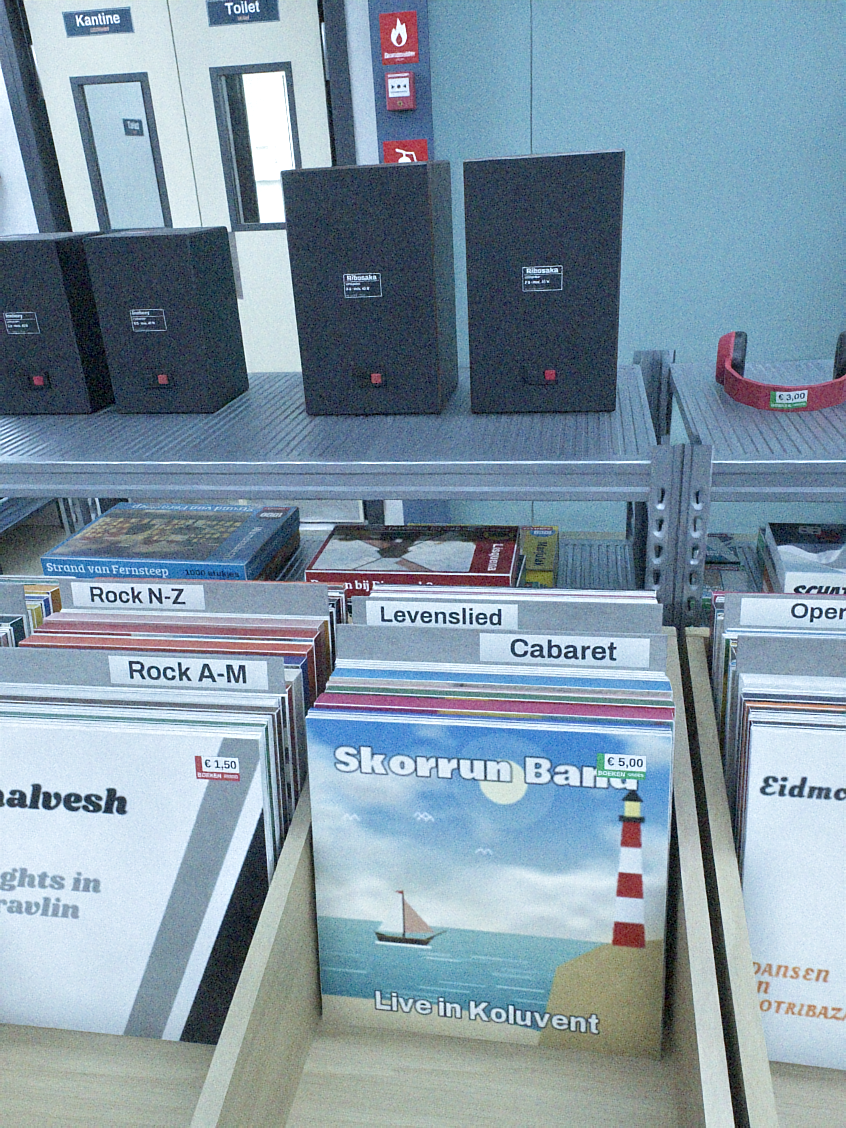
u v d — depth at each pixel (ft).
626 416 3.800
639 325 10.873
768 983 2.622
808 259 10.286
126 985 2.828
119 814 2.682
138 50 10.744
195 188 11.273
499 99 10.149
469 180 3.596
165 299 4.055
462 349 11.345
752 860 2.541
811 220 10.123
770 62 9.597
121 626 3.223
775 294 10.488
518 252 3.674
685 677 3.277
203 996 2.787
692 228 10.351
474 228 3.665
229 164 11.099
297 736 2.850
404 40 9.602
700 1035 2.149
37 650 2.868
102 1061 2.806
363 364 3.972
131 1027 2.864
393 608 3.065
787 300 10.493
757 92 9.722
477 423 3.855
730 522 11.677
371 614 3.085
